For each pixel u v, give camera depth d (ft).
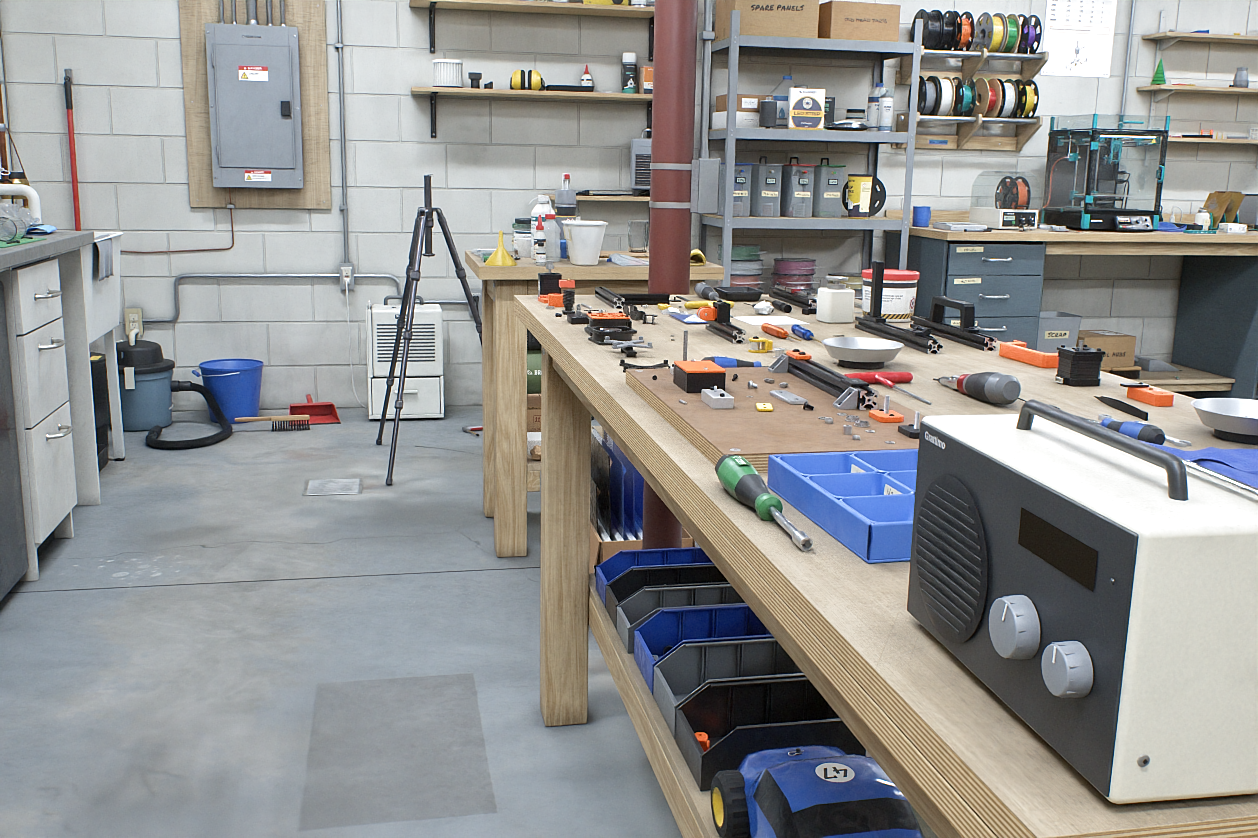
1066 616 1.716
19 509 10.240
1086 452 1.952
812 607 2.385
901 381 4.869
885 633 2.244
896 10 17.464
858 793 4.530
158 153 16.911
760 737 5.353
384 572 10.996
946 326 6.195
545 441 7.685
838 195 17.843
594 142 18.123
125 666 8.862
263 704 8.293
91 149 16.724
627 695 6.686
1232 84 20.077
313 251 17.621
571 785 7.299
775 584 2.612
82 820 6.804
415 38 17.290
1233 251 18.381
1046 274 20.111
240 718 8.080
